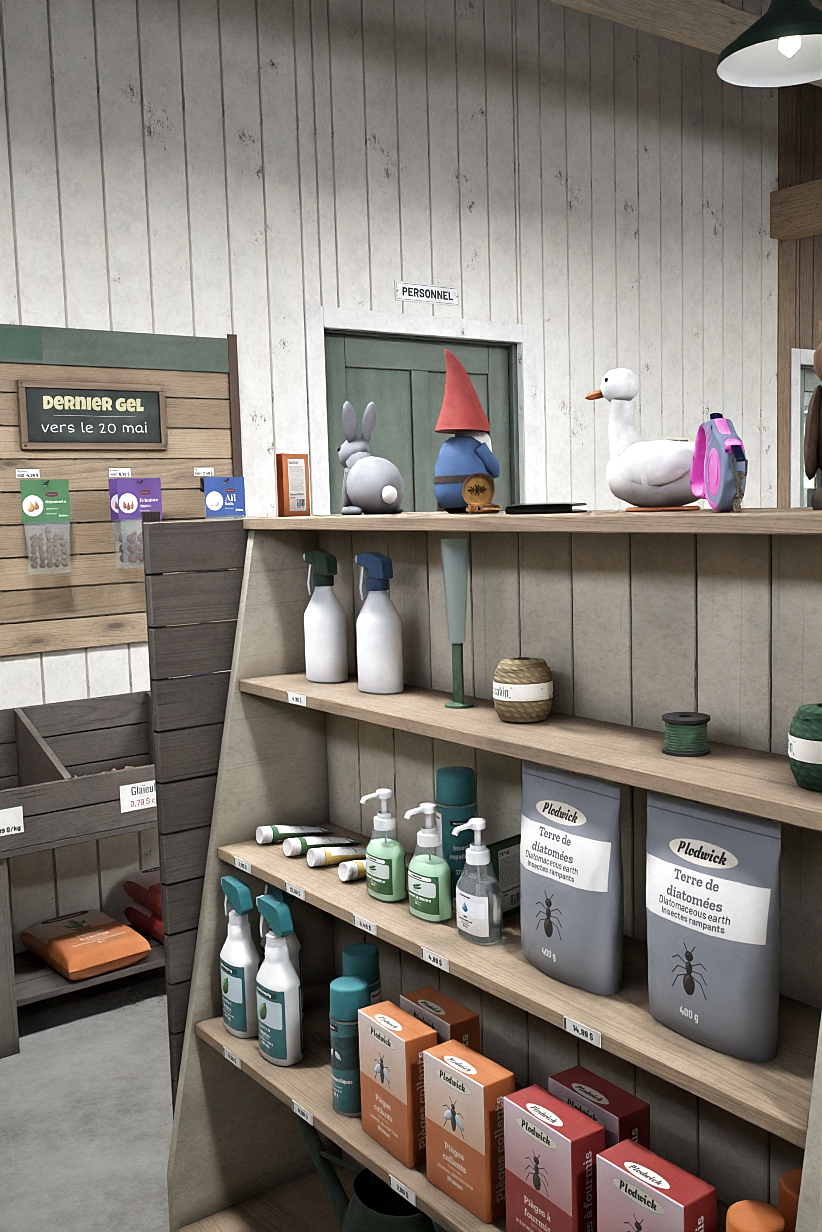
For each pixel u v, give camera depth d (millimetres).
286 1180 2276
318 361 4013
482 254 4426
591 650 1662
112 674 3644
